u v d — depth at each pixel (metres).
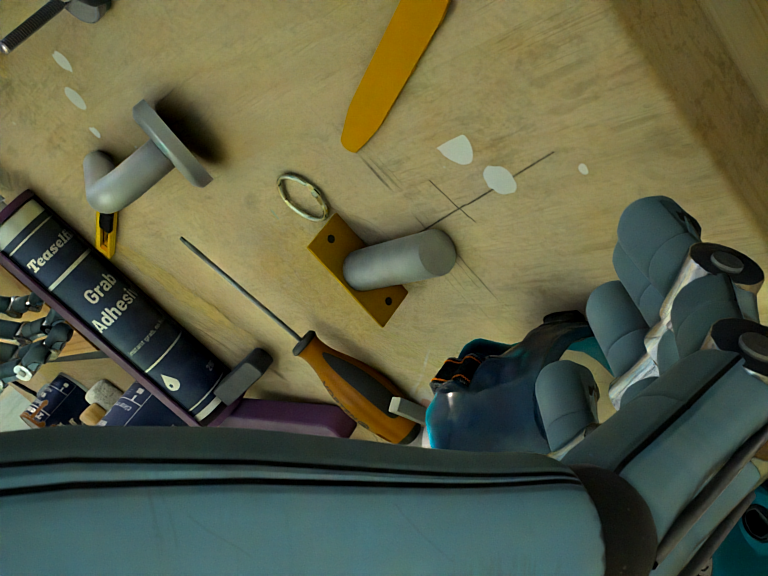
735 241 0.288
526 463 0.095
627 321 0.211
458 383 0.348
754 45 0.288
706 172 0.273
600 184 0.304
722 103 0.273
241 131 0.419
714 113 0.271
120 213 0.599
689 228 0.165
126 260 0.669
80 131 0.530
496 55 0.286
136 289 0.705
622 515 0.095
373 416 0.532
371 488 0.083
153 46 0.405
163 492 0.074
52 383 1.196
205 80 0.402
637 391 0.197
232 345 0.680
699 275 0.150
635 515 0.096
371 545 0.080
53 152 0.583
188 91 0.419
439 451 0.094
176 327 0.708
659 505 0.100
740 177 0.276
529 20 0.267
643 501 0.099
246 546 0.075
